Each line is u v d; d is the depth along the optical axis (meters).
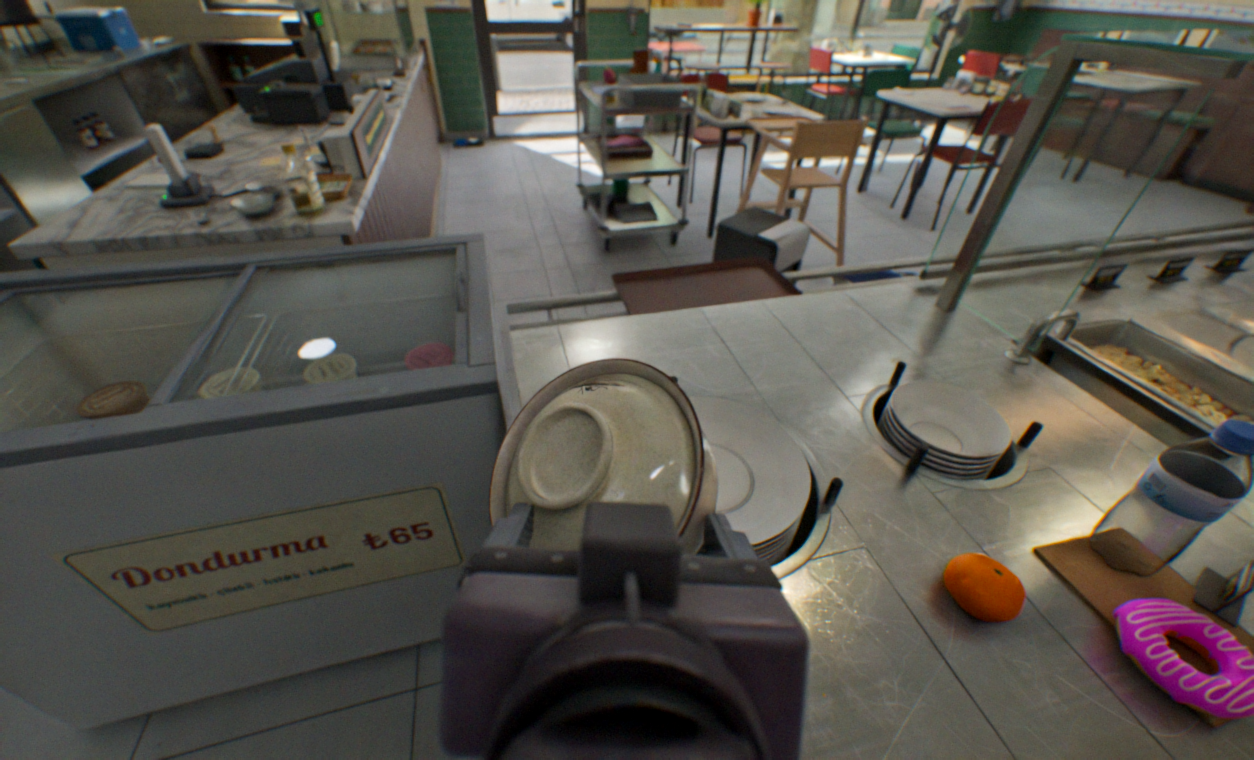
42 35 3.391
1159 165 0.680
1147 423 0.863
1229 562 0.598
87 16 3.362
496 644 0.149
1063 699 0.481
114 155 3.056
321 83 2.161
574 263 3.071
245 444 0.811
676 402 0.301
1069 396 0.823
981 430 0.756
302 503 0.917
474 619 0.150
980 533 0.618
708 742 0.111
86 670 1.041
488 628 0.149
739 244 2.330
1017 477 0.685
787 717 0.152
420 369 0.883
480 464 0.970
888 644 0.514
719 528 0.257
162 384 0.841
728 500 0.649
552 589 0.164
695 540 0.282
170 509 0.851
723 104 2.895
